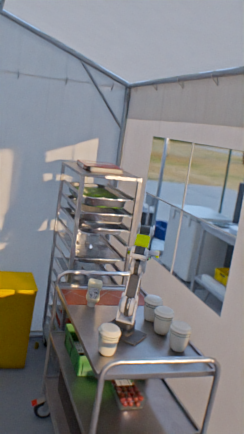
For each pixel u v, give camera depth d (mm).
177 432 1581
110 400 1743
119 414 1660
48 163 2978
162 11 1557
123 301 1753
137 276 1837
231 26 1395
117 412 1671
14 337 2709
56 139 2955
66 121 2944
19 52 2809
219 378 1506
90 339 1701
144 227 1955
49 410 2307
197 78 1990
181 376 1502
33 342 3122
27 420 2289
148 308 1897
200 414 1770
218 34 1504
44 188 3005
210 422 1689
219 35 1507
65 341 2139
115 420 1622
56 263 3119
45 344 3039
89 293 1988
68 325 2157
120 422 1613
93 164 2598
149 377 1478
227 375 1622
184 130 2171
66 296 2089
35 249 3071
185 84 2175
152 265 2425
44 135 2939
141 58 2239
